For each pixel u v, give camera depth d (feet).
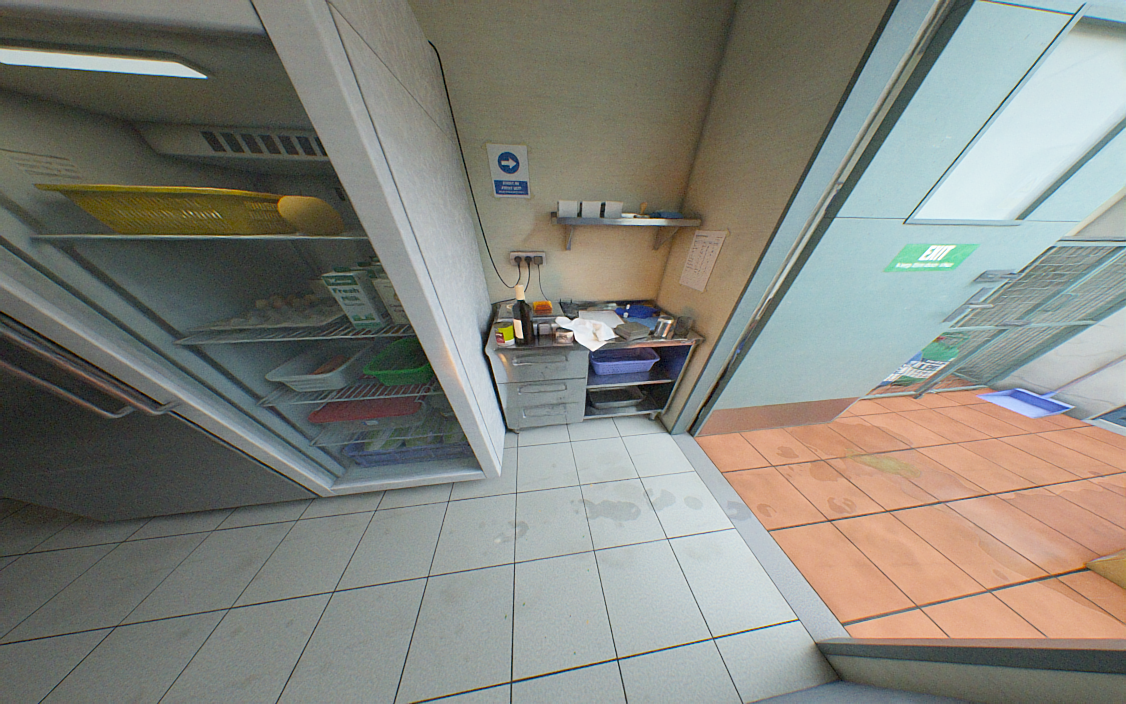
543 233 3.963
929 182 2.251
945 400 6.121
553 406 4.370
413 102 1.863
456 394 2.478
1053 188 2.469
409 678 2.302
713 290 3.454
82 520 3.479
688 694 2.239
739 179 2.874
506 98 2.936
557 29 2.653
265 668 2.344
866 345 3.720
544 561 3.112
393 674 2.321
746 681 2.307
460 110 2.951
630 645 2.497
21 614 2.647
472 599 2.790
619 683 2.289
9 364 1.569
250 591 2.831
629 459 4.481
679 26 2.750
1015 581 2.983
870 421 5.428
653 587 2.899
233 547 3.210
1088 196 2.560
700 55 2.915
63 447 2.256
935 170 2.189
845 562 3.135
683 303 4.165
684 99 3.146
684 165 3.611
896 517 3.631
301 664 2.368
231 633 2.541
